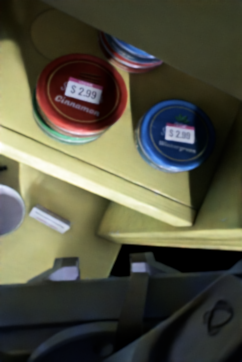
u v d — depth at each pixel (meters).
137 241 0.603
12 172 0.757
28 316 0.152
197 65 0.111
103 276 0.762
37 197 0.760
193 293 0.165
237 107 0.383
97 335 0.119
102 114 0.290
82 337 0.120
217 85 0.117
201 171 0.356
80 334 0.120
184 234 0.368
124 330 0.119
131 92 0.354
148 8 0.096
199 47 0.103
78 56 0.295
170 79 0.368
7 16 0.337
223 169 0.343
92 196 0.791
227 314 0.066
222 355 0.059
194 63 0.110
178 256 1.756
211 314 0.069
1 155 0.759
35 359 0.121
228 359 0.057
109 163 0.333
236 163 0.324
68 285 0.176
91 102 0.290
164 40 0.105
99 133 0.301
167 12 0.094
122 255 1.687
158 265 0.211
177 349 0.070
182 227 0.365
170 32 0.101
